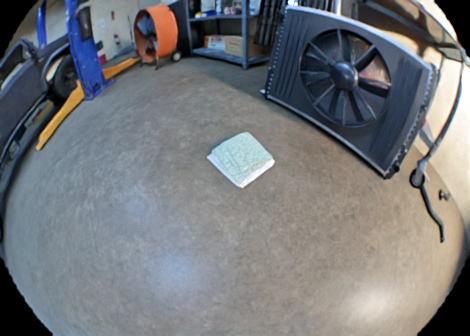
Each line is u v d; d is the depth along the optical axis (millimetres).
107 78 1678
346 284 317
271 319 285
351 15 564
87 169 646
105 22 2623
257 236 472
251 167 597
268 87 890
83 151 741
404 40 381
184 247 447
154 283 355
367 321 173
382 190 528
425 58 293
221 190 582
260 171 620
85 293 239
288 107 857
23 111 547
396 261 298
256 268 404
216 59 1579
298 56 656
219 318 294
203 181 607
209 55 1537
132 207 528
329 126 692
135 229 473
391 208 461
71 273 272
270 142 728
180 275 385
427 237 281
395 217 428
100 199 538
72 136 873
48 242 312
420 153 664
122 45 3785
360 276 320
